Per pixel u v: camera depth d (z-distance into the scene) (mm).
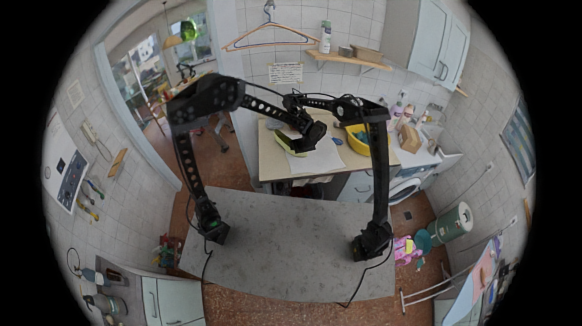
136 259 753
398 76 851
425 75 553
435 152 886
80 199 294
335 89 966
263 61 754
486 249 344
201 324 728
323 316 956
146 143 1095
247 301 1047
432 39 342
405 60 527
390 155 864
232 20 503
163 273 1046
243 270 494
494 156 470
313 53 642
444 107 1062
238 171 1889
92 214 377
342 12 504
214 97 227
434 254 1135
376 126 306
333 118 1072
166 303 521
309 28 604
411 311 798
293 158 843
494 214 442
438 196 1388
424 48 413
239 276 479
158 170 1319
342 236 569
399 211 1527
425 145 988
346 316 931
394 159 844
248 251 539
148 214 1101
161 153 2141
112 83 483
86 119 315
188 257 502
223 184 1778
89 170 413
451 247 1036
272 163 824
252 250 542
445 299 565
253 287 457
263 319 946
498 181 423
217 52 641
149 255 946
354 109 321
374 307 942
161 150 2187
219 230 494
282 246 553
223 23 505
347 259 513
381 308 919
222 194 684
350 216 618
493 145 467
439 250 1145
